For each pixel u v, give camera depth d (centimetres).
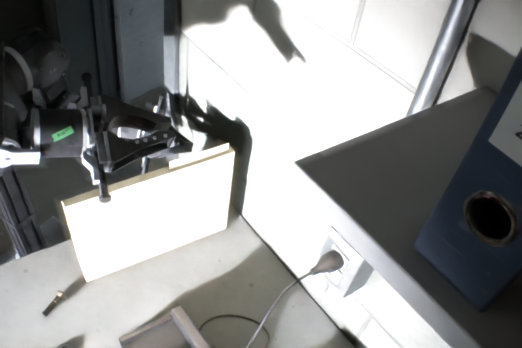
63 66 95.4
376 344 78.7
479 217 32.3
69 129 49.8
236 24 79.4
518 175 21.6
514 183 21.9
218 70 90.2
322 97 68.0
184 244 97.1
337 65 62.9
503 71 43.3
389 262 29.3
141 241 88.6
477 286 26.1
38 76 90.8
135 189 78.0
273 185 88.7
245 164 94.9
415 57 51.8
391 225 31.0
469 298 26.9
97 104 54.9
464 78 47.5
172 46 100.5
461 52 46.6
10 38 207.6
